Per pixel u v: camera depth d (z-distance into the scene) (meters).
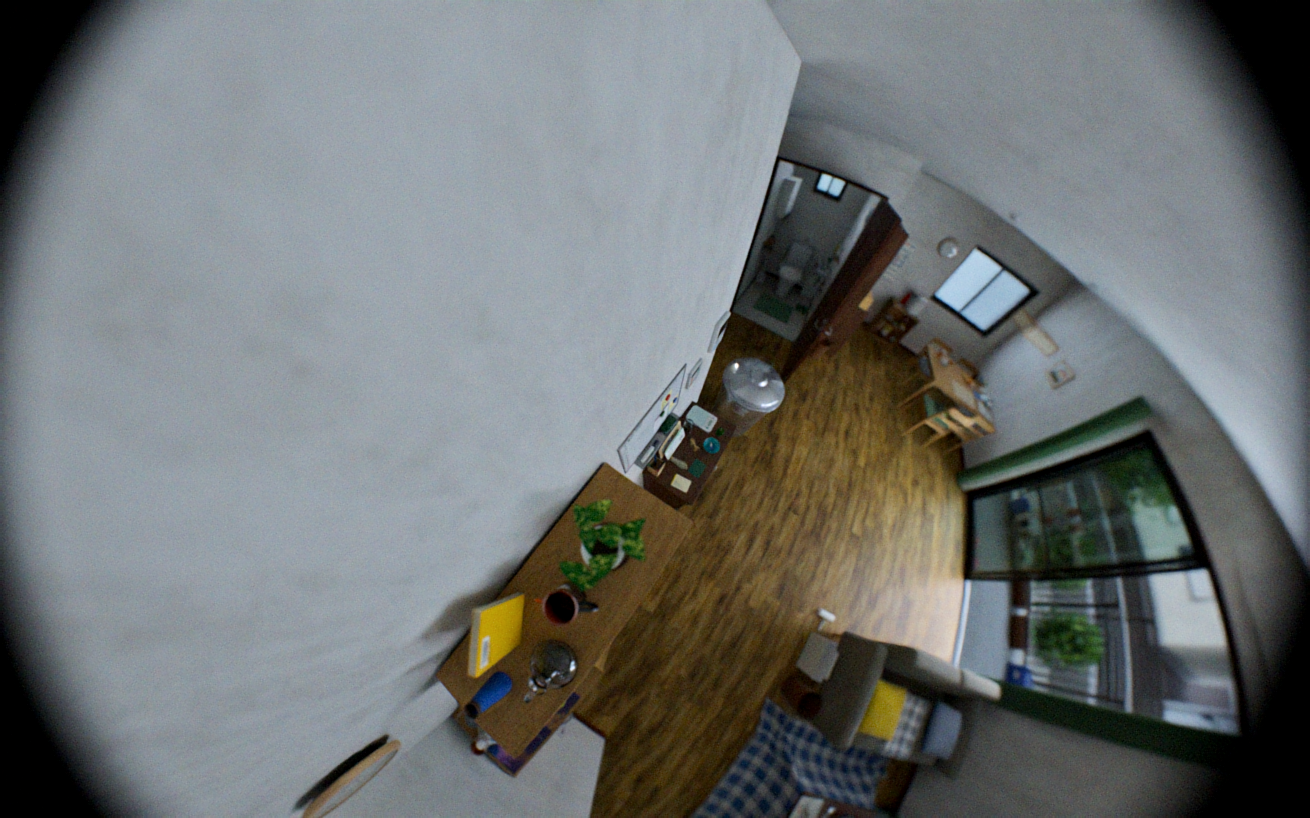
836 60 0.246
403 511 0.186
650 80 0.150
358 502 0.138
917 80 0.182
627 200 0.244
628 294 0.363
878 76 0.239
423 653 0.290
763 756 0.884
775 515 1.946
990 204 0.941
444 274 0.137
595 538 0.443
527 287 0.208
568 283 0.250
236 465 0.052
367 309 0.103
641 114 0.174
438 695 0.418
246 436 0.057
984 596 1.258
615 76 0.128
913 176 1.057
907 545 1.699
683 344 0.770
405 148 0.072
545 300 0.236
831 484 2.077
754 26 0.163
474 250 0.146
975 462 1.903
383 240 0.092
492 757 0.521
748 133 0.352
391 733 0.245
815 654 1.213
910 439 2.325
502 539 0.397
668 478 1.391
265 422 0.066
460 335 0.174
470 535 0.305
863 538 1.785
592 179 0.190
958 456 2.179
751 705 1.144
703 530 1.894
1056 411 1.034
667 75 0.157
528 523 0.464
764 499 2.023
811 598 1.559
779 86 0.317
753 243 2.415
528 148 0.128
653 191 0.267
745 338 3.061
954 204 1.524
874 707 0.750
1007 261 1.417
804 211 2.844
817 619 1.463
